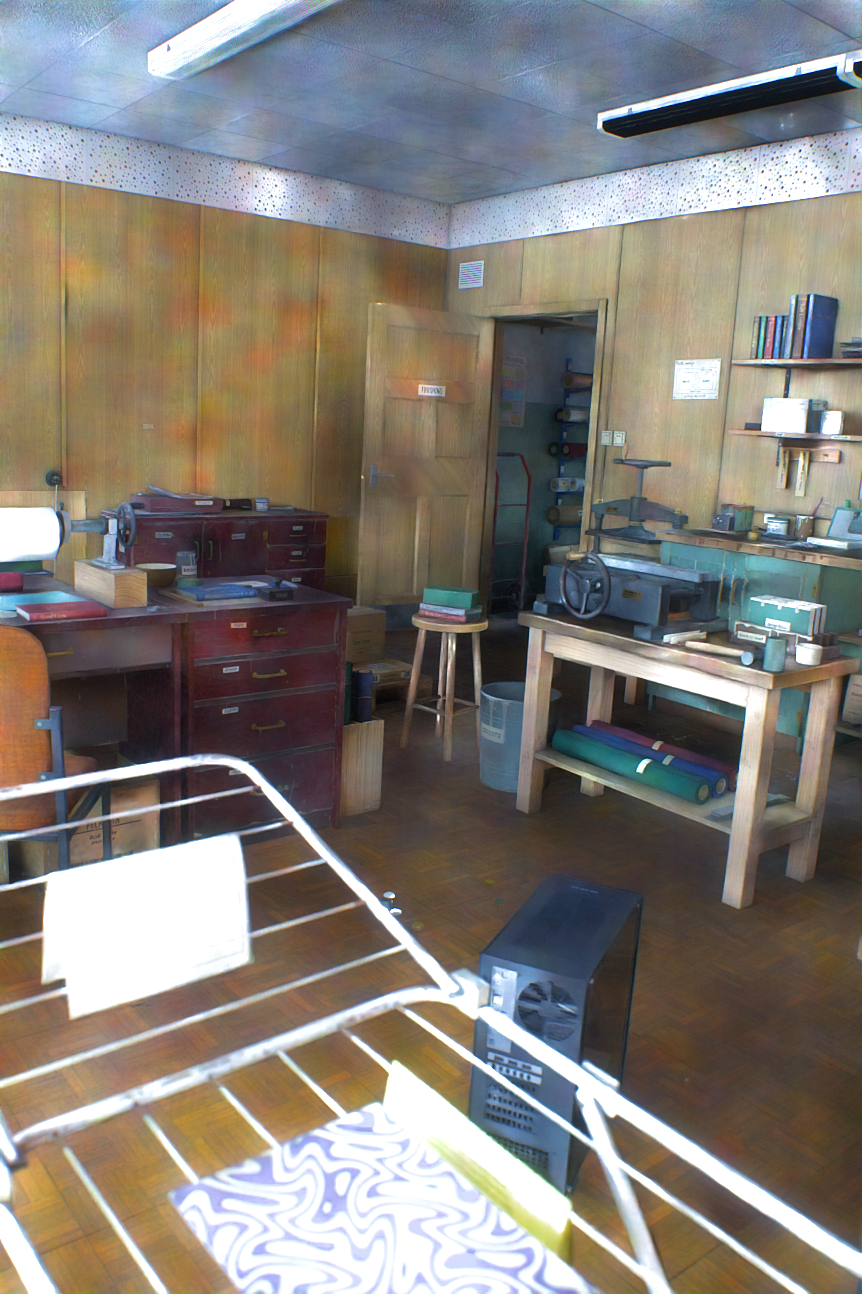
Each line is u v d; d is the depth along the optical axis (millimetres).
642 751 3479
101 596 3017
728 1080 2193
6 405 5476
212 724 3115
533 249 6419
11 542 2825
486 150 5538
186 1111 2007
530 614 3558
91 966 1029
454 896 3016
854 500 4910
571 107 4704
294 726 3300
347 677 3491
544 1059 933
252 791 3247
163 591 3207
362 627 5090
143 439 5985
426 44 4005
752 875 3017
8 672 2166
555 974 1741
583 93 4495
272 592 3188
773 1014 2459
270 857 3218
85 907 1027
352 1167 778
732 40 3763
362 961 1012
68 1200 1751
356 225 6556
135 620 2865
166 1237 1684
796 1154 1962
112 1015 2318
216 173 5920
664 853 3404
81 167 5451
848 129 4769
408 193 6687
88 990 1027
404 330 6378
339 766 3423
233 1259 682
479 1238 716
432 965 1024
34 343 5501
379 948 2692
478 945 2734
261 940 2700
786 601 3155
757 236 5182
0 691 2174
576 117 4851
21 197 5308
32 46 4180
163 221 5799
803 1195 1850
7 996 2365
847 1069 2245
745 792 2962
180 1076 864
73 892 1023
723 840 3538
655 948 2762
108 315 5716
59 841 2300
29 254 5392
